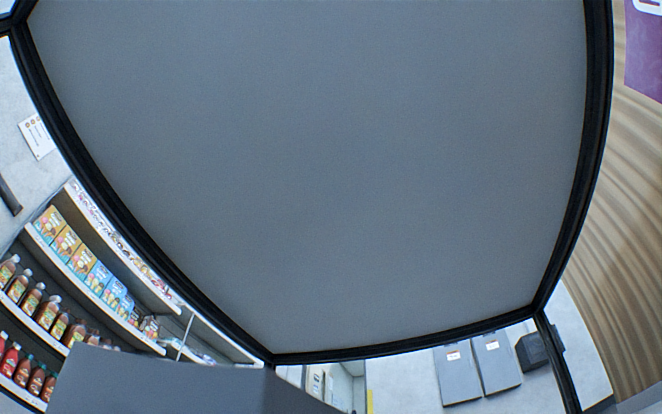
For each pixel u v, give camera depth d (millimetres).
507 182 434
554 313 2802
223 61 326
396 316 719
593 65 260
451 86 339
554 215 478
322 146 409
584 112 326
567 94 315
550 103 331
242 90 354
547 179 423
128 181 455
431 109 364
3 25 150
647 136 280
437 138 392
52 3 206
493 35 284
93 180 415
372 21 292
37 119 980
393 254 554
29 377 535
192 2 268
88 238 1230
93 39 274
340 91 355
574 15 230
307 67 335
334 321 740
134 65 316
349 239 530
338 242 536
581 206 411
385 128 387
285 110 374
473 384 2512
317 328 772
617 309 423
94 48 285
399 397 2846
